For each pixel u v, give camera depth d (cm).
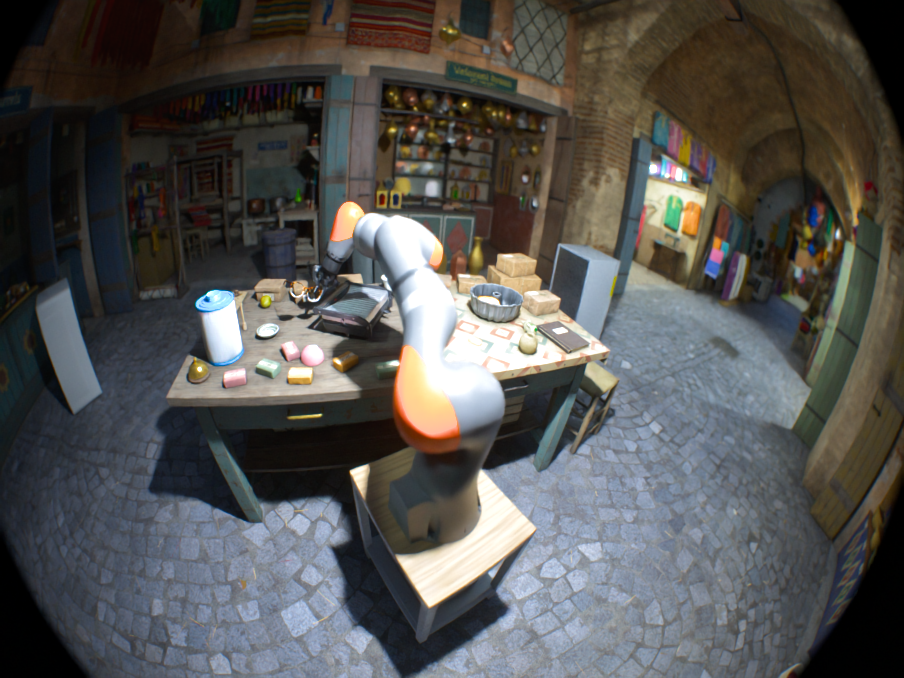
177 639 42.4
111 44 84.7
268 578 88.2
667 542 109.2
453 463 65.0
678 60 306.9
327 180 324.3
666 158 419.3
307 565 99.4
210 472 124.6
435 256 84.0
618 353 288.7
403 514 65.8
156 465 112.2
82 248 177.8
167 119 287.8
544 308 152.8
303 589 89.1
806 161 316.7
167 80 200.3
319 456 132.3
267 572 90.5
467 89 338.2
